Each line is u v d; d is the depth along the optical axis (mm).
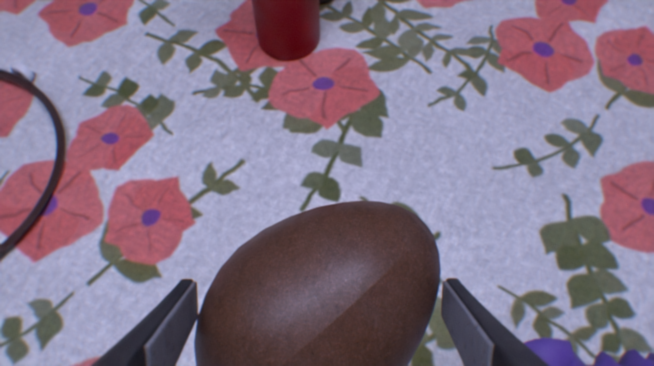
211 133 438
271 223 404
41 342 366
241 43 492
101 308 377
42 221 407
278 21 440
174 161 428
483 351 122
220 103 456
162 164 427
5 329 371
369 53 483
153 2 516
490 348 119
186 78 474
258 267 146
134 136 442
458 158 430
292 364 136
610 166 424
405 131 443
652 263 385
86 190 417
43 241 401
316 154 433
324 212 157
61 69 481
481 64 469
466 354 136
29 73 464
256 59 482
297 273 141
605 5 497
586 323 366
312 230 150
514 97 457
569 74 468
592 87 461
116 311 376
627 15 489
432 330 365
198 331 153
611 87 461
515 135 439
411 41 488
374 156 432
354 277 141
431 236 161
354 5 512
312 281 139
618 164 424
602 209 406
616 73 468
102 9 514
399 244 149
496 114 450
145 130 446
